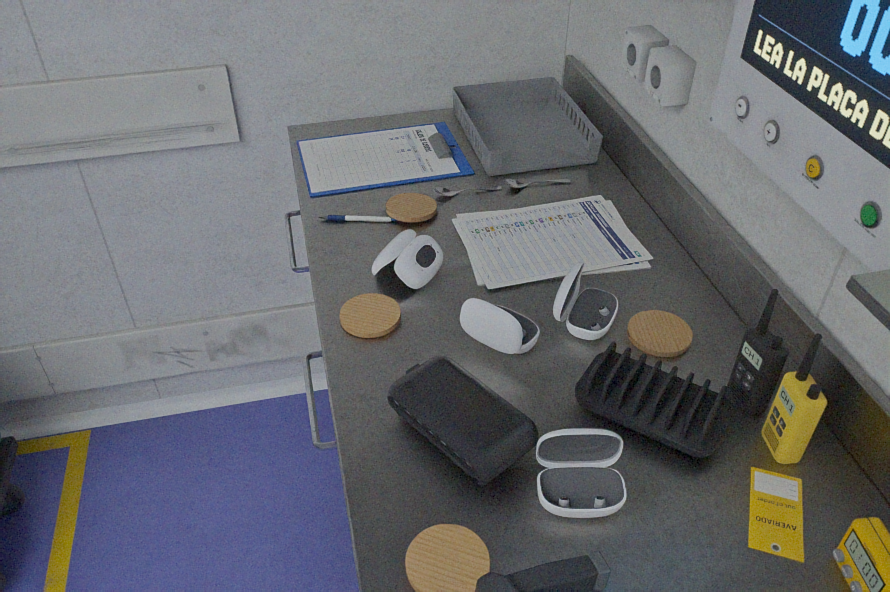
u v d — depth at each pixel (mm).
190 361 2126
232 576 1824
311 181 1492
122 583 1812
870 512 908
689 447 948
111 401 2181
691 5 1244
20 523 1941
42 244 1822
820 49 838
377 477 952
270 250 1978
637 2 1423
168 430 2175
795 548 870
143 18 1554
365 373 1092
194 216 1866
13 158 1656
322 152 1580
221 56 1637
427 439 998
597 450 941
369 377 1086
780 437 946
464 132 1653
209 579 1819
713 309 1195
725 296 1211
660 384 1031
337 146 1600
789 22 882
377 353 1124
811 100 864
